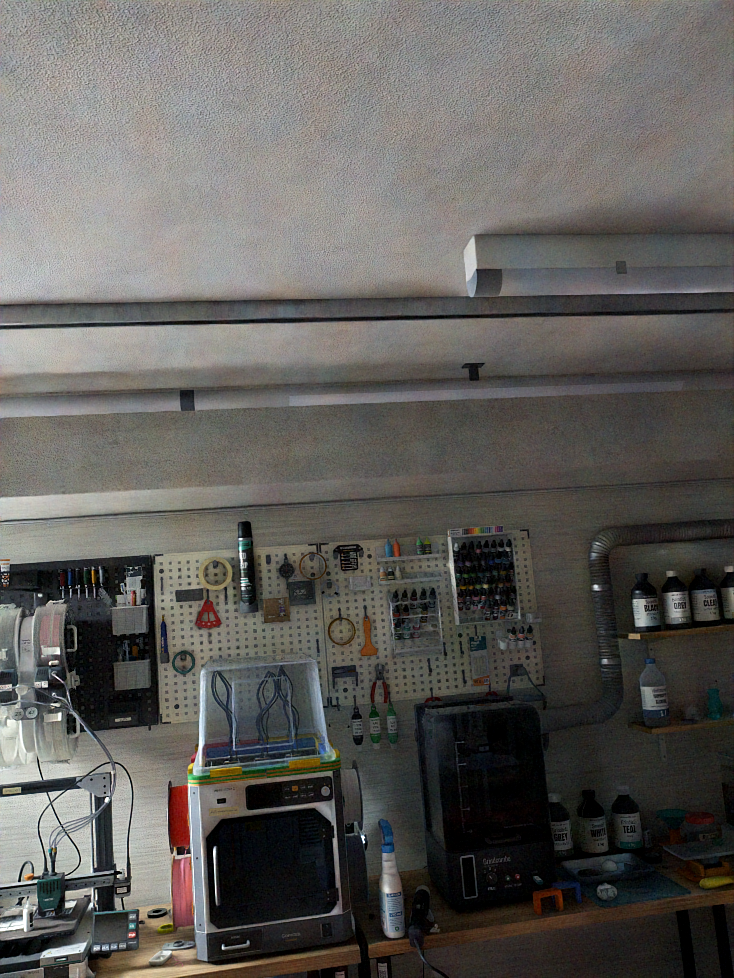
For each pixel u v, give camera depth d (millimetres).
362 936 2296
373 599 2918
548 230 1571
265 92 1085
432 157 1278
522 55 1052
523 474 2670
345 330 2048
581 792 2930
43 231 1415
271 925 2171
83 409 2230
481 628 2940
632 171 1372
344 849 2248
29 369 2153
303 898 2265
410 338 2152
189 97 1083
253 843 2579
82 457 2360
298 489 2598
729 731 3051
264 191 1340
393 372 2457
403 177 1331
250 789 2215
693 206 1519
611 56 1069
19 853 2619
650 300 1952
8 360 2069
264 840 2586
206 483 2405
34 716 2437
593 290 1610
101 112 1100
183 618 2785
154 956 2200
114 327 1782
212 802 2194
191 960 2180
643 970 2870
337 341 2128
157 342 2025
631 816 2748
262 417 2461
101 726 2693
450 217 1485
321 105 1123
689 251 1627
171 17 936
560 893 2322
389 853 2261
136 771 2710
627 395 2659
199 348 2095
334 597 2875
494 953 2800
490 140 1244
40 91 1047
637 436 2644
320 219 1452
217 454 2423
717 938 2835
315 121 1159
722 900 2357
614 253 1600
